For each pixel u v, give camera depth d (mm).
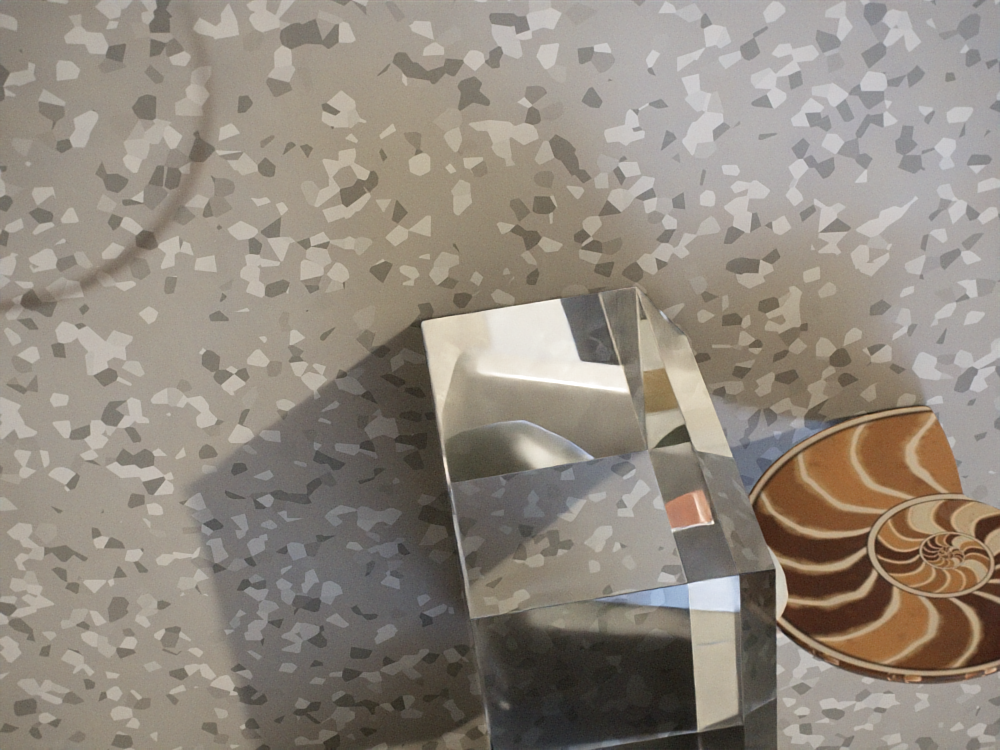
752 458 222
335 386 209
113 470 213
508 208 197
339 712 242
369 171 192
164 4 178
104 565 221
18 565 220
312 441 213
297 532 222
